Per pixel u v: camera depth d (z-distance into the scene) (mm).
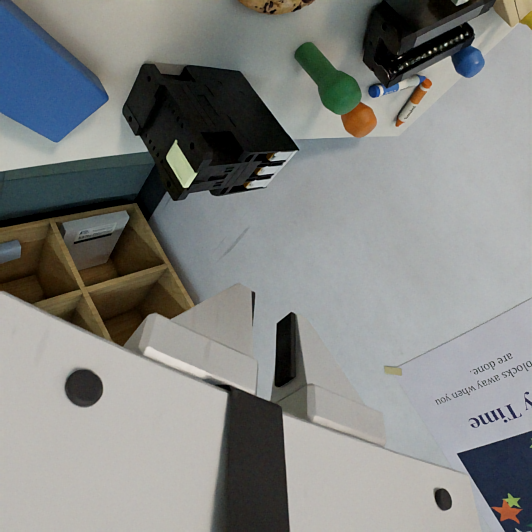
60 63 180
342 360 975
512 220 656
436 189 731
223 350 96
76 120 222
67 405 58
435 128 701
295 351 122
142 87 247
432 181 732
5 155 236
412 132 731
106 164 1100
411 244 792
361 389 960
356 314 917
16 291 1190
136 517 54
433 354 816
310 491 77
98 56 215
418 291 807
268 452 74
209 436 71
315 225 928
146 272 1177
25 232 1028
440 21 300
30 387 56
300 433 84
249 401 80
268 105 371
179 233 1254
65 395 59
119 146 302
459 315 762
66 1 173
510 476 758
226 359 94
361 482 86
